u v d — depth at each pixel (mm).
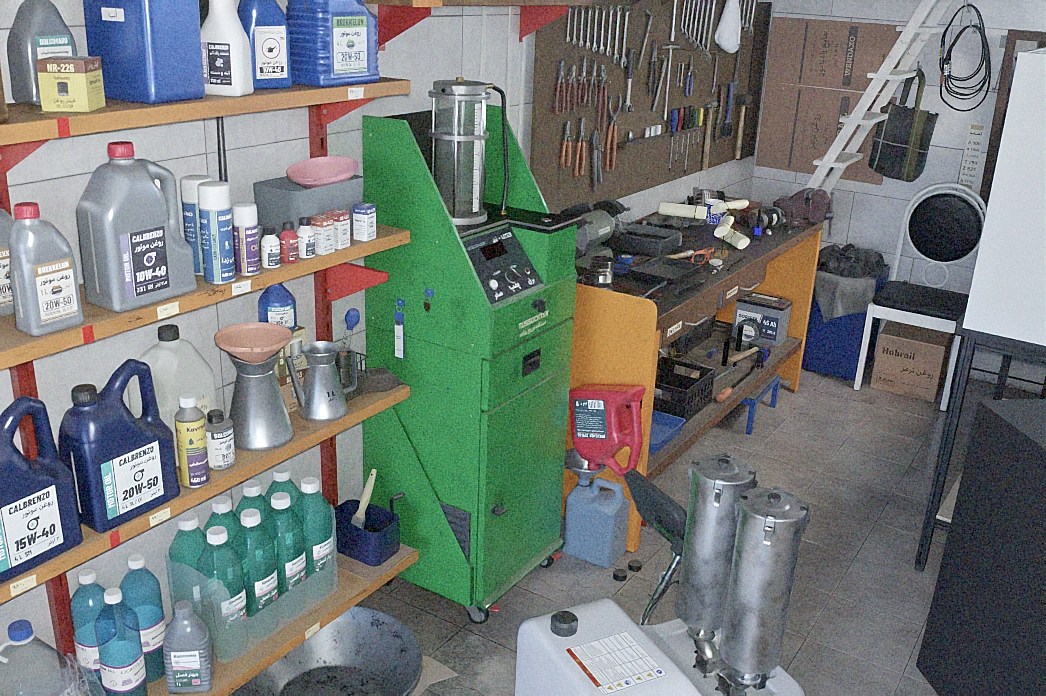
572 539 3355
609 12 3577
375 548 2726
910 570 3373
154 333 2230
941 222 4784
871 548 3499
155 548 2378
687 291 3392
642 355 3163
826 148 5140
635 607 3118
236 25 1929
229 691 2289
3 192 1817
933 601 2790
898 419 4564
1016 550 2415
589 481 3330
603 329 3215
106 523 1921
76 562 1872
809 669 2861
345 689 2664
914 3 4713
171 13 1794
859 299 4806
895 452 4237
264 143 2378
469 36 2965
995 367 4999
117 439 1897
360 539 2735
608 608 2502
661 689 2236
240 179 2340
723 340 4677
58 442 1901
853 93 4984
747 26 4719
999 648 2483
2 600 1751
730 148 4923
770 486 3906
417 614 3036
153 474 1993
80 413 1860
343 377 2580
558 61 3358
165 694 2234
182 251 1931
